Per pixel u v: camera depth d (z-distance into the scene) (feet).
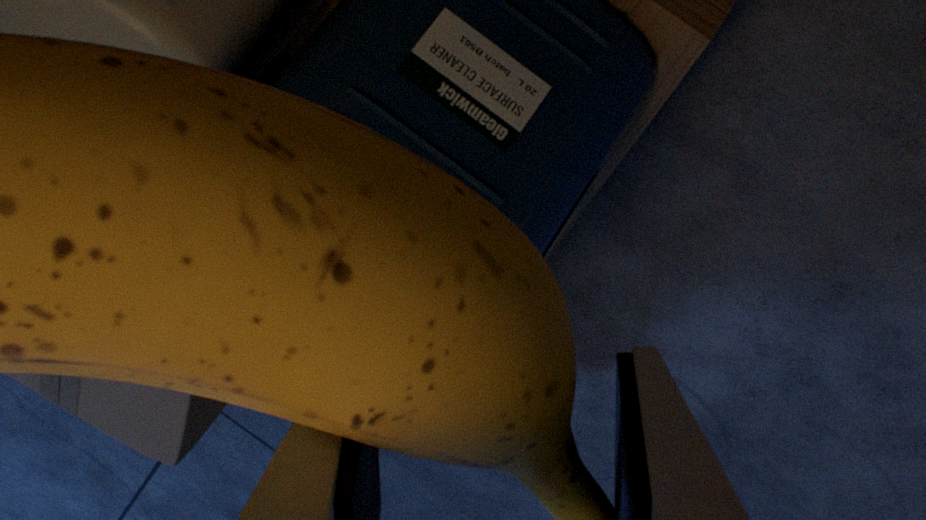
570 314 6.818
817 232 5.856
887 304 5.940
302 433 0.639
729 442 6.912
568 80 4.807
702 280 6.304
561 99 4.768
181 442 6.186
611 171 5.533
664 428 0.636
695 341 6.568
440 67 4.645
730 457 6.979
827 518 6.957
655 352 0.690
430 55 4.650
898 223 5.653
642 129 5.333
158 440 6.255
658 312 6.551
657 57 5.093
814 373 6.373
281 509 0.593
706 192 5.973
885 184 5.561
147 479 9.701
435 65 4.642
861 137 5.471
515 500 7.998
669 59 5.077
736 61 5.494
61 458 10.044
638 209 6.199
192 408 6.032
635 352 0.690
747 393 6.640
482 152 4.577
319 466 0.617
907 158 5.442
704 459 0.616
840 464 6.675
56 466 10.155
